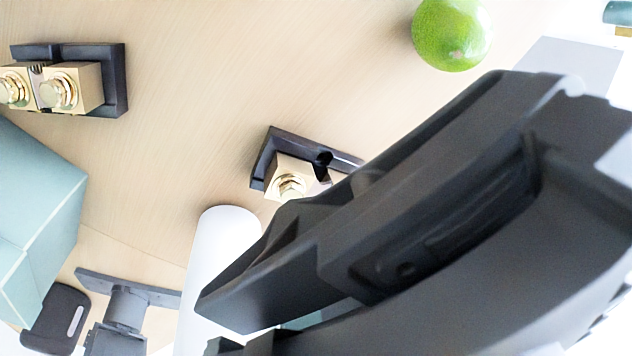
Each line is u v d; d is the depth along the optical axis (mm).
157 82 124
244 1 107
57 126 119
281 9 113
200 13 105
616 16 697
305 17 118
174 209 192
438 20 90
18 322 92
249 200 199
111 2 86
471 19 81
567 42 298
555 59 348
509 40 137
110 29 95
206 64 125
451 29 87
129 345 190
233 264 76
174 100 134
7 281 62
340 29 126
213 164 171
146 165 159
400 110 168
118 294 238
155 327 396
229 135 159
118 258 225
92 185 158
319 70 141
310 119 162
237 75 134
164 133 147
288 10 114
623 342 1266
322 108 158
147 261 235
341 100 157
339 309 92
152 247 220
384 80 151
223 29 114
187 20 106
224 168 175
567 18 828
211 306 52
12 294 69
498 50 142
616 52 203
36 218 94
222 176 179
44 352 167
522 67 461
